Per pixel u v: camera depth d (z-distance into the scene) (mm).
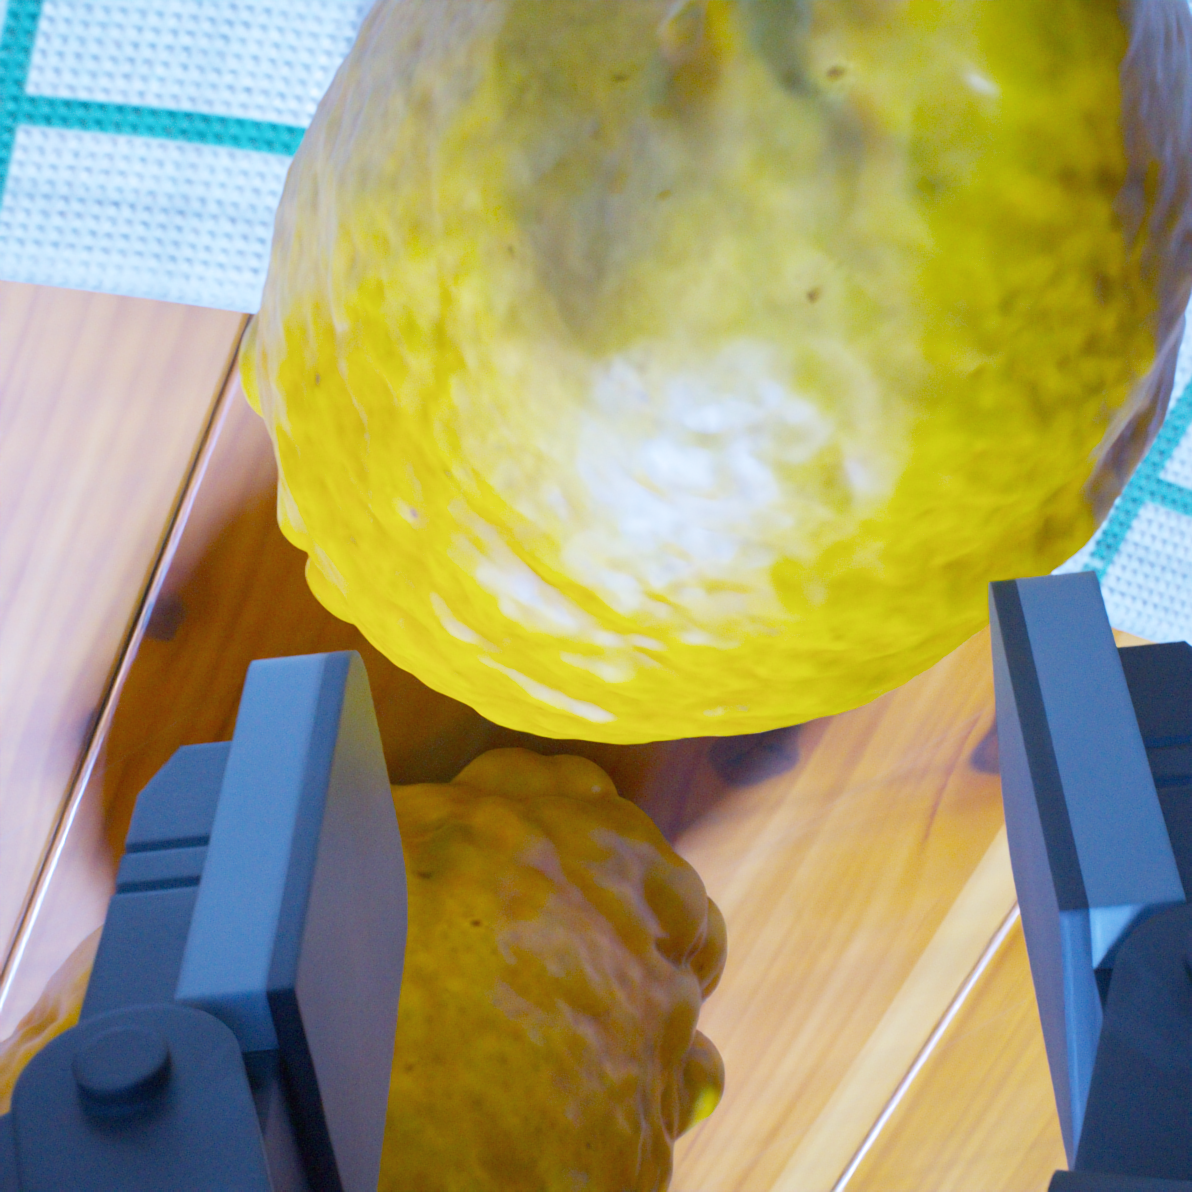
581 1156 285
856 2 187
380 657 319
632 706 227
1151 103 198
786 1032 370
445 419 208
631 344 194
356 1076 165
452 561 217
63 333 286
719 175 190
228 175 276
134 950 161
